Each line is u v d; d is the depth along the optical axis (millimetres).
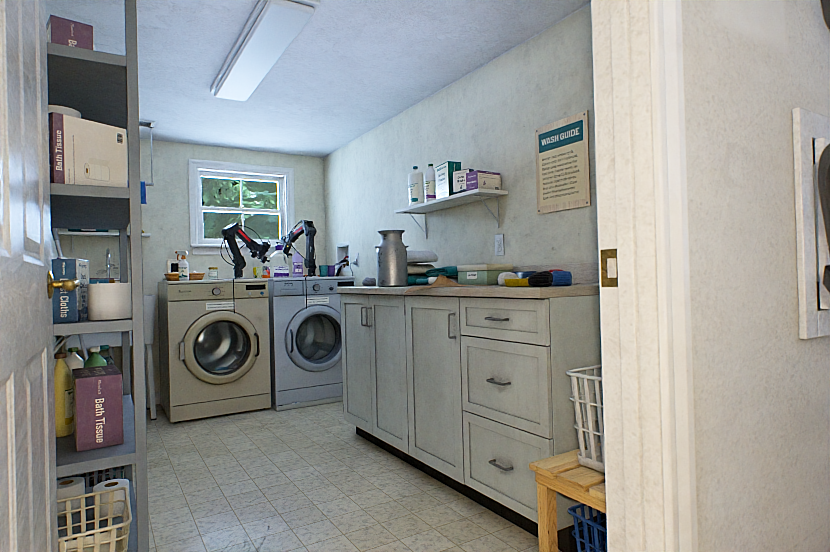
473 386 2057
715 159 885
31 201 973
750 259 939
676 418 796
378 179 3971
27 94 957
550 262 2474
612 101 851
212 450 2950
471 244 2995
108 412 1461
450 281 2606
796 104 1044
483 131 2882
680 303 801
